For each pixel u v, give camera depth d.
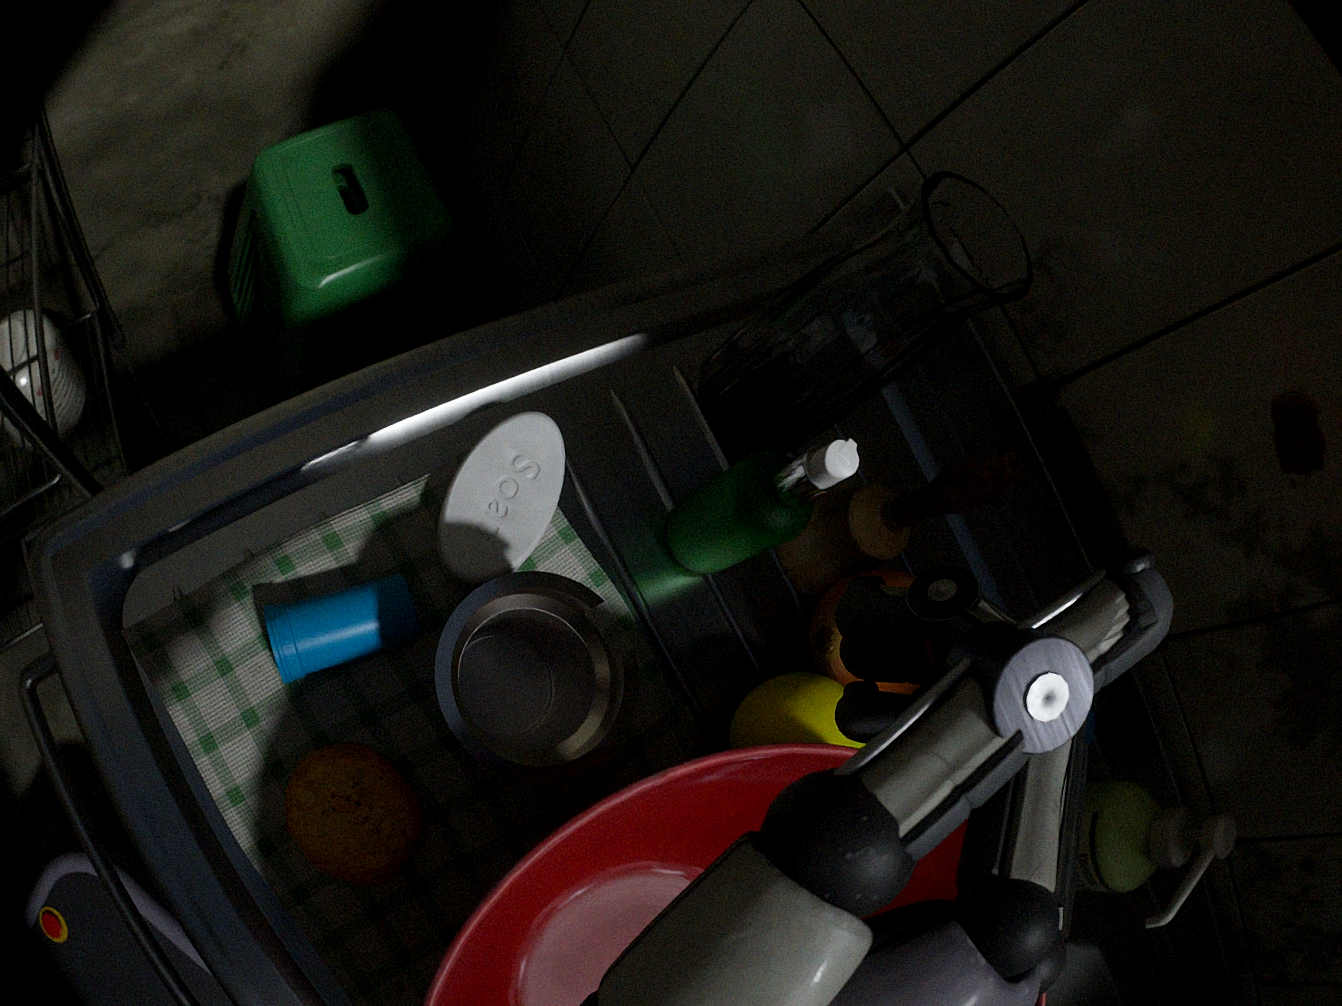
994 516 0.557
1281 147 0.303
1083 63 0.369
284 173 0.630
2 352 0.537
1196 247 0.374
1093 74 0.368
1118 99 0.365
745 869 0.079
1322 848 0.431
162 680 0.269
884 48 0.466
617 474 0.422
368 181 0.679
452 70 0.896
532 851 0.208
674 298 0.462
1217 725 0.485
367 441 0.350
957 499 0.369
